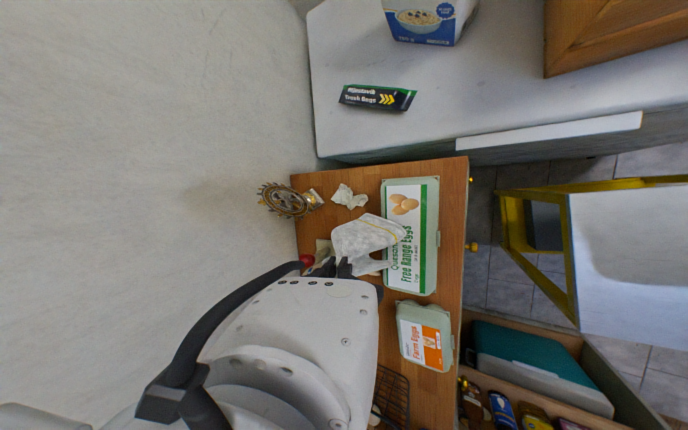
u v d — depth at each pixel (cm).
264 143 46.9
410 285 34.5
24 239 20.4
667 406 84.4
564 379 74.9
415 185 30.9
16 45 19.7
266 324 11.0
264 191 39.6
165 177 30.5
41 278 21.3
